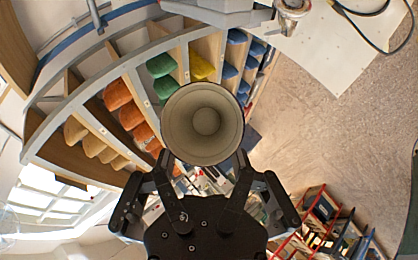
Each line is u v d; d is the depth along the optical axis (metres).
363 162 1.066
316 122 1.335
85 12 0.253
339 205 1.657
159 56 0.493
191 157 0.149
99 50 0.422
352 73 0.214
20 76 0.095
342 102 0.991
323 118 1.241
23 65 0.103
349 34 0.171
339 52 0.211
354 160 1.155
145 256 2.943
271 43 0.321
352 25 0.151
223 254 0.070
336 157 1.343
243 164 0.137
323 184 1.705
